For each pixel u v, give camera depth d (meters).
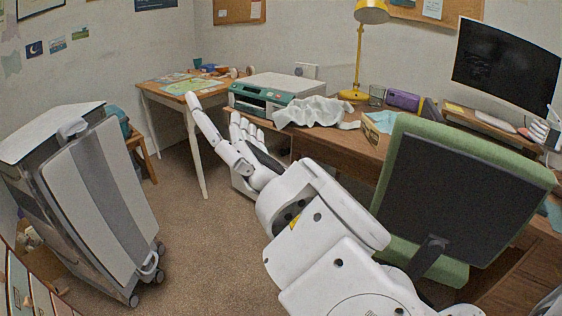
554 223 0.303
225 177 1.732
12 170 0.361
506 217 0.314
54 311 0.378
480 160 0.319
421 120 0.389
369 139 0.670
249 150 0.287
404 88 1.019
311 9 1.139
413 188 0.441
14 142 0.409
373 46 1.027
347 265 0.136
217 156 1.987
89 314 0.688
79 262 0.578
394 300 0.114
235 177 1.482
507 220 0.314
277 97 1.010
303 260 0.169
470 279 0.666
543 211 0.334
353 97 1.025
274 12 1.296
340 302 0.129
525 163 0.265
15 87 0.789
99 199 0.562
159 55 1.723
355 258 0.135
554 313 0.087
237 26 1.540
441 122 0.473
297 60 1.360
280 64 1.456
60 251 0.604
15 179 0.340
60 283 0.767
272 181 0.251
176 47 1.821
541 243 0.319
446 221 0.421
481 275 0.587
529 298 0.350
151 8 1.459
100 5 1.112
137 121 1.789
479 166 0.324
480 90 0.649
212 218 1.368
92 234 0.531
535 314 0.167
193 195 1.543
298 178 0.221
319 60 1.265
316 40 1.217
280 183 0.231
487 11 0.574
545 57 0.386
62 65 1.070
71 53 1.095
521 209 0.284
